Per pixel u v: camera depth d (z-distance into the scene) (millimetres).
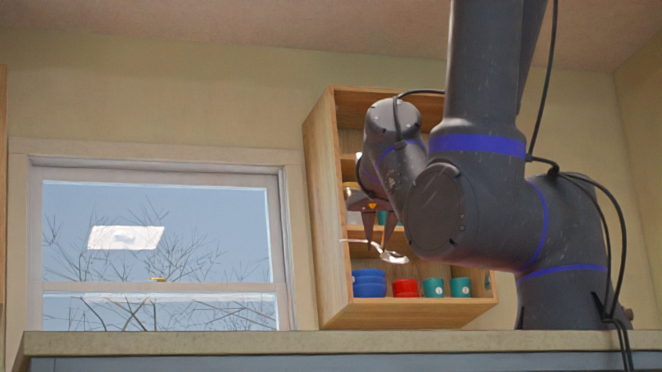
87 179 3779
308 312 3767
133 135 3816
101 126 3791
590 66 4503
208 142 3895
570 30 4202
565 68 4499
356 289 3608
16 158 3642
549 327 1772
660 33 4258
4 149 3320
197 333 1525
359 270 3623
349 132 4062
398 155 1934
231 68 4027
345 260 3538
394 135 1952
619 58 4459
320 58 4161
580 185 1785
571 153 4364
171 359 1510
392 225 2196
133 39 3947
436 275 3964
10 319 3452
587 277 1810
